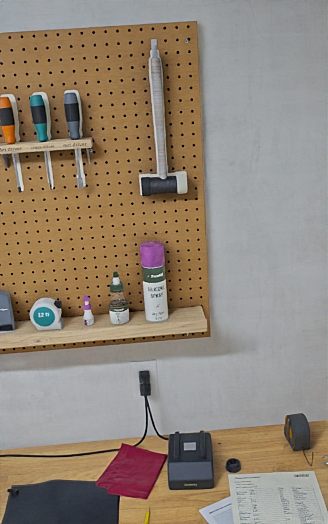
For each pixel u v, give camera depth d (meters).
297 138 1.350
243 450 1.492
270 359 1.540
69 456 1.508
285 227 1.421
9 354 1.485
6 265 1.382
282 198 1.396
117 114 1.284
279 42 1.277
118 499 1.348
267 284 1.468
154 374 1.526
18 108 1.266
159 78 1.229
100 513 1.309
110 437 1.588
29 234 1.361
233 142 1.343
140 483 1.391
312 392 1.583
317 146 1.359
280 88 1.310
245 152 1.353
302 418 1.473
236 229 1.414
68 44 1.229
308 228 1.425
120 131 1.296
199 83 1.274
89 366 1.511
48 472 1.456
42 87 1.254
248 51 1.279
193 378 1.544
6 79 1.244
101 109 1.278
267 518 1.263
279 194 1.392
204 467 1.366
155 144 1.311
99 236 1.374
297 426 1.458
